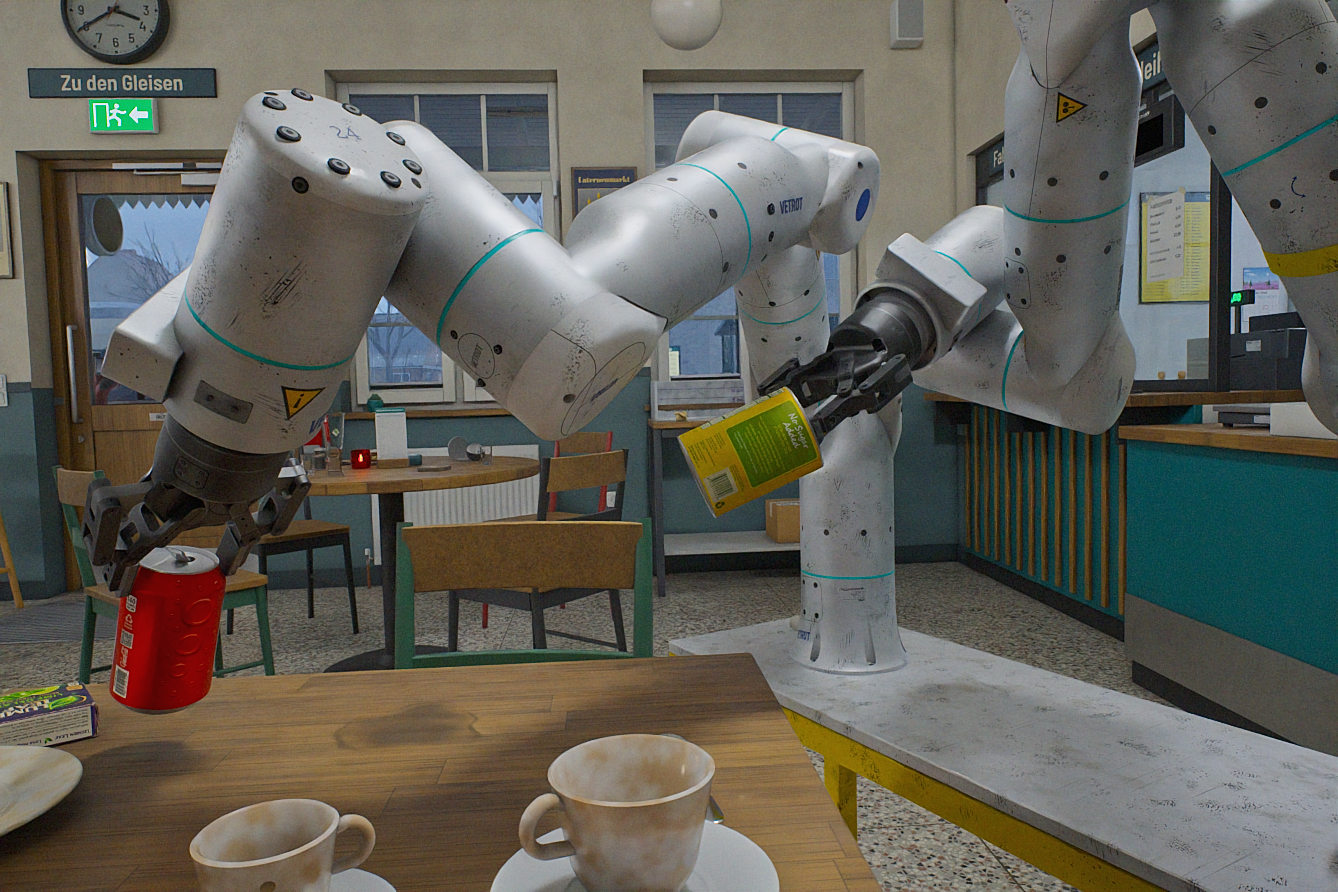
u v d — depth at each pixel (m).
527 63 4.698
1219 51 0.639
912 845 1.956
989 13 4.410
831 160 0.784
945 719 0.975
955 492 4.999
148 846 0.529
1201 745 0.888
